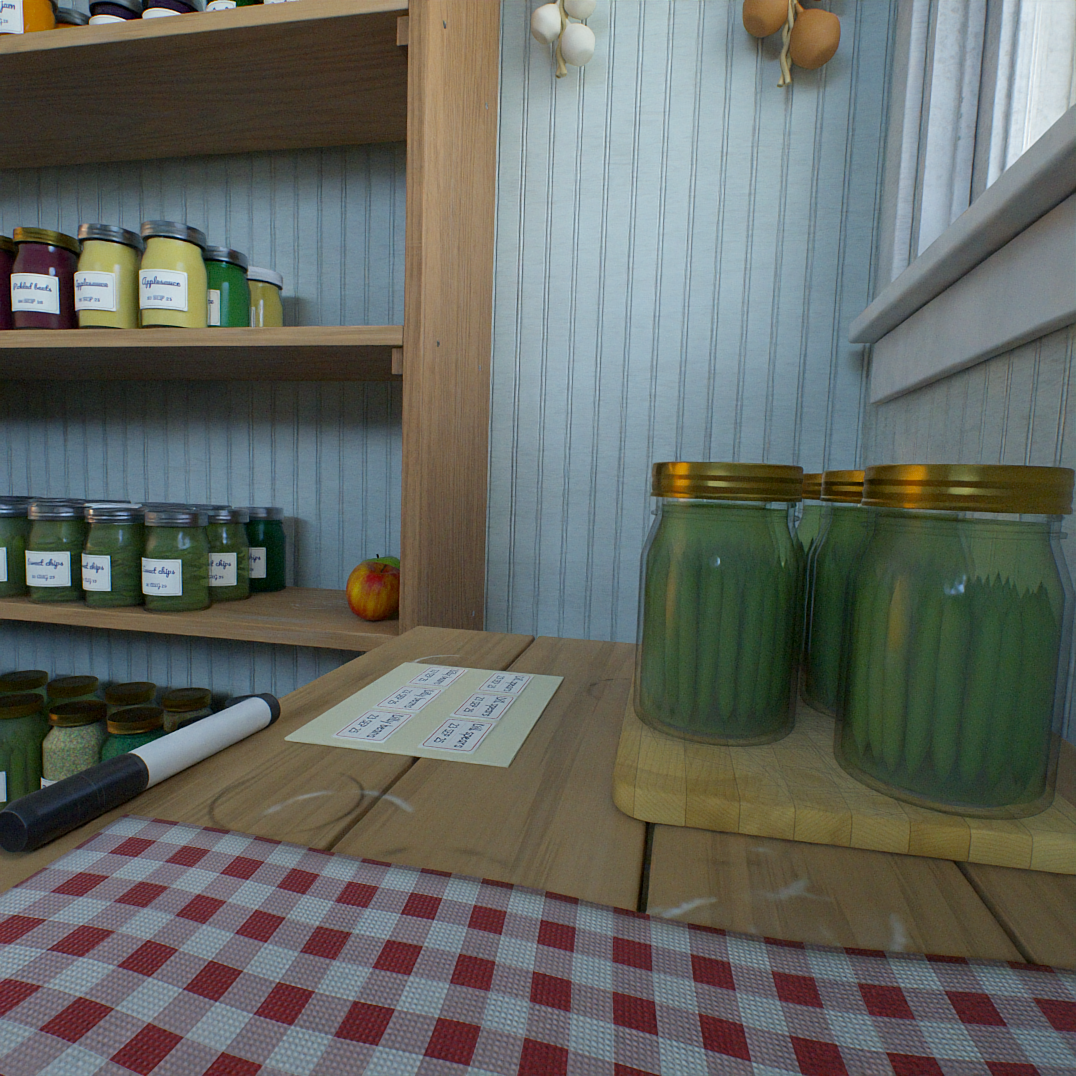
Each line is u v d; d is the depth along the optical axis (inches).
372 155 41.36
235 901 8.18
